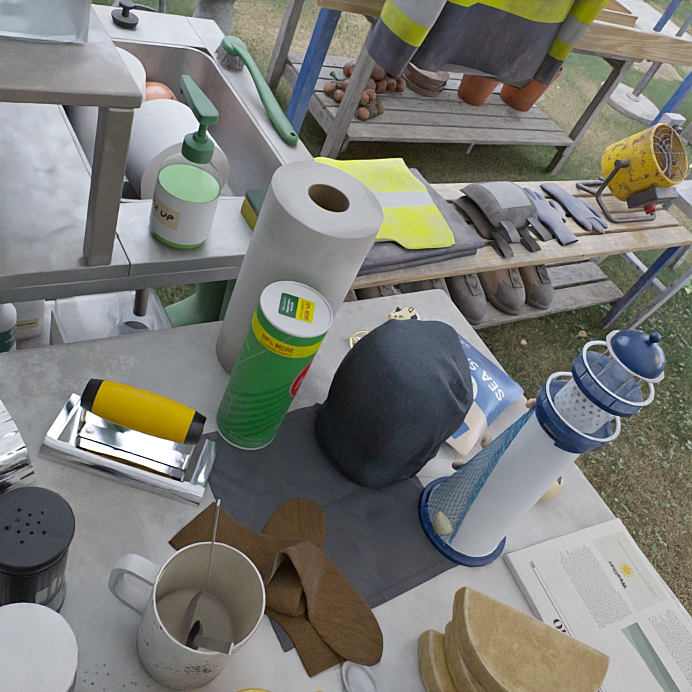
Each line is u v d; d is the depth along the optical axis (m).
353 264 0.621
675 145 2.038
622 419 2.150
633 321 2.399
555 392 0.583
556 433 0.555
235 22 3.052
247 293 0.659
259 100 1.035
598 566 0.732
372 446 0.629
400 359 0.597
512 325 2.268
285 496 0.657
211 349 0.748
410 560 0.660
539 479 0.598
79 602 0.528
